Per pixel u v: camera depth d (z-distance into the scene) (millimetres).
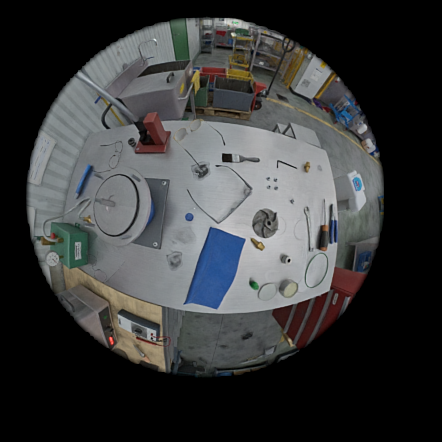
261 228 334
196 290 285
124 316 237
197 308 284
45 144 197
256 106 1464
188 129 417
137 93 518
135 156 395
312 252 311
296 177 374
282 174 376
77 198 359
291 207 350
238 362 709
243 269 312
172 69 740
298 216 343
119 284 294
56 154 270
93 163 397
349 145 1520
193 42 1494
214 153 392
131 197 227
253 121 1499
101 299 254
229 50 2495
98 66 276
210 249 306
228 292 296
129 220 217
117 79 451
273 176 374
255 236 333
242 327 909
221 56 2241
